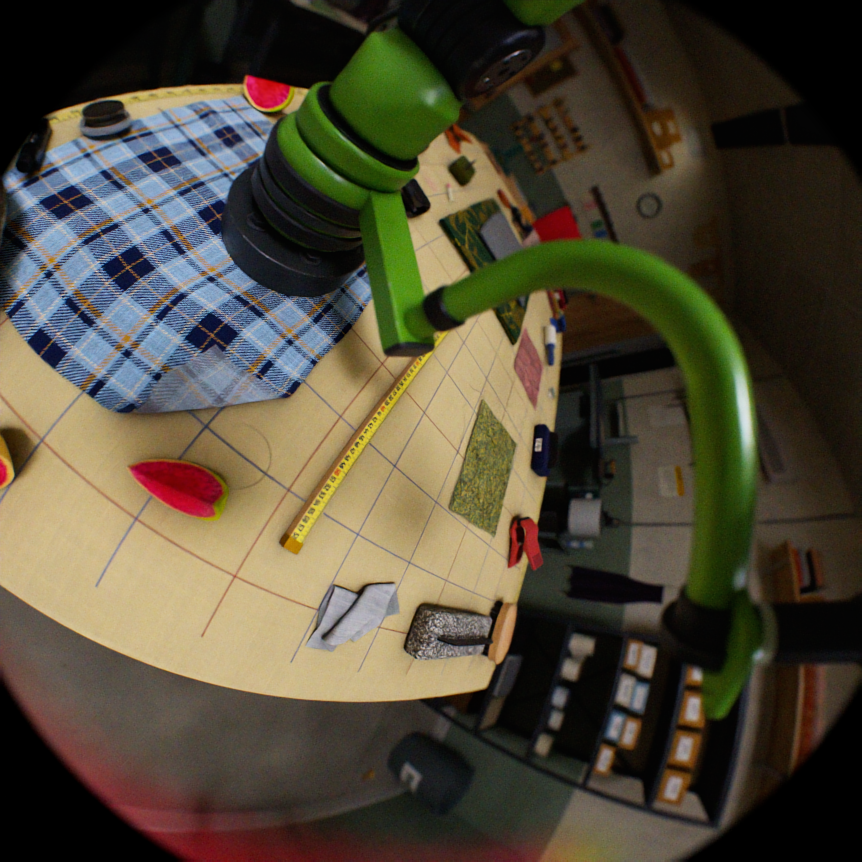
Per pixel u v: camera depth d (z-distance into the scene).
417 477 0.370
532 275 0.114
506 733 1.131
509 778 0.867
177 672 0.117
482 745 1.126
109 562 0.104
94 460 0.108
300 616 0.217
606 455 2.259
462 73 0.077
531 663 1.442
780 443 1.065
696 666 0.053
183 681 0.493
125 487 0.125
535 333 0.888
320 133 0.108
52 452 0.082
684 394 2.026
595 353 3.516
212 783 0.355
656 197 1.665
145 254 0.131
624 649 0.922
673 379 2.213
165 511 0.147
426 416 0.397
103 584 0.096
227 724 0.535
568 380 5.200
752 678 0.526
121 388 0.127
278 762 0.595
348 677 0.238
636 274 0.079
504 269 0.120
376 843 0.436
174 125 0.112
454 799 0.793
